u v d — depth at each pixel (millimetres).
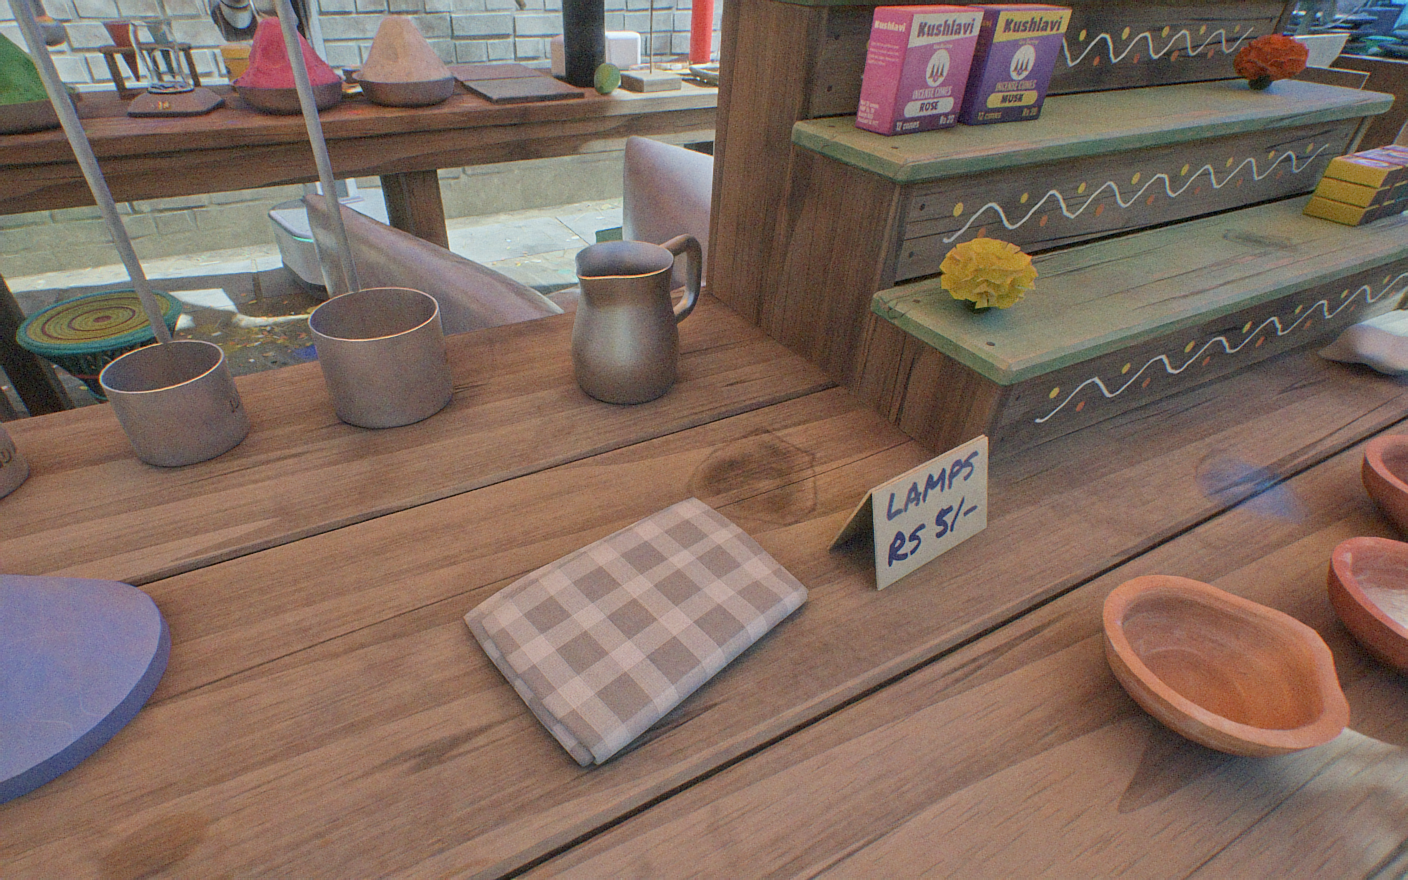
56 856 227
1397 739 270
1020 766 258
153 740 259
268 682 280
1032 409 396
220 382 386
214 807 240
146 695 272
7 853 227
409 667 287
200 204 2712
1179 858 233
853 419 441
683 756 258
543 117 1538
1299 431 442
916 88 401
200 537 345
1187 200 531
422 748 259
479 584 324
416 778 250
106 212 358
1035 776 255
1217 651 286
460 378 471
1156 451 421
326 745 259
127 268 375
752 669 289
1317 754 264
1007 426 393
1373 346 492
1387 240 512
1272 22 617
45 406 1711
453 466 394
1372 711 280
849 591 325
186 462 387
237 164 1335
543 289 2579
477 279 836
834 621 311
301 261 2321
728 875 226
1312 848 237
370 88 1425
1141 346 417
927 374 401
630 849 232
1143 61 566
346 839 233
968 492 346
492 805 242
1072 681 288
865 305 431
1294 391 482
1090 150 434
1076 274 445
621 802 245
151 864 225
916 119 413
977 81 426
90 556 333
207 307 2404
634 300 410
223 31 1806
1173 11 552
